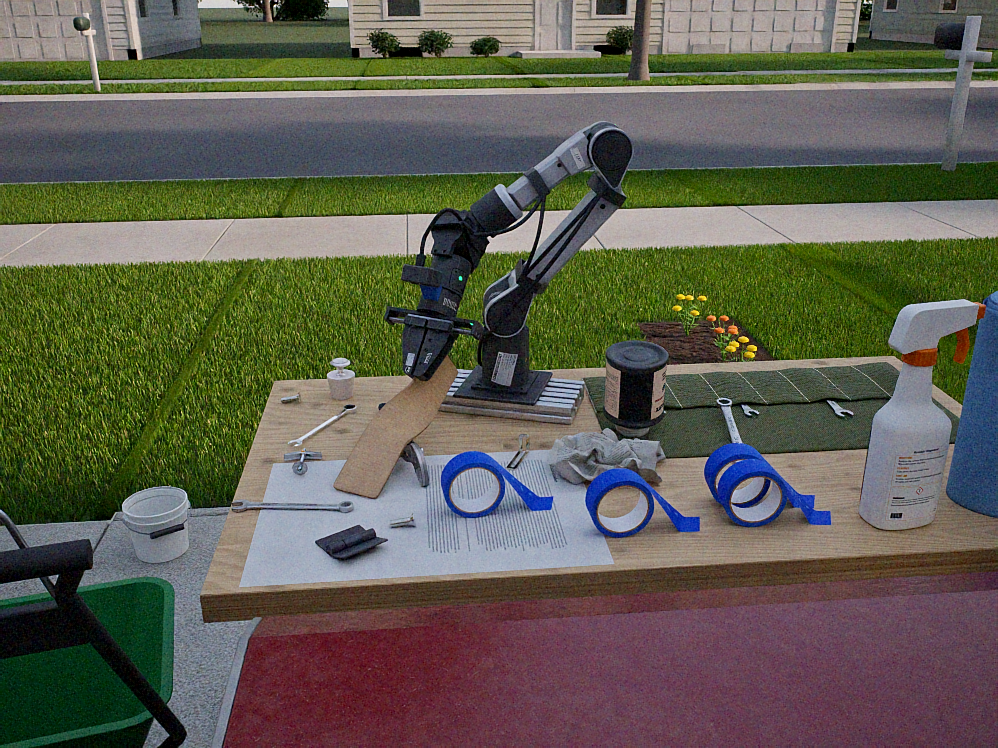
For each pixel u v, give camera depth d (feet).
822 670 1.748
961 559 3.576
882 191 24.572
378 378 5.217
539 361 13.116
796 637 1.839
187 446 10.761
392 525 3.717
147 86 56.372
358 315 15.055
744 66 70.862
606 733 1.601
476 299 15.950
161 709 3.936
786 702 1.669
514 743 1.580
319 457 4.297
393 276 17.171
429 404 4.431
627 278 17.142
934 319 3.427
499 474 3.748
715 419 4.672
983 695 1.682
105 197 24.331
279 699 1.683
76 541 2.794
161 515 8.348
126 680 3.589
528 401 4.605
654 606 1.961
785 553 3.543
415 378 4.360
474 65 73.400
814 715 1.638
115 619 5.063
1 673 4.910
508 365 4.678
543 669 1.755
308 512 3.847
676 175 27.032
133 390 12.400
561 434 4.528
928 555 3.554
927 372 3.490
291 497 3.965
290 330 14.468
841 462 4.237
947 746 1.568
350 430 4.585
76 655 5.011
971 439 3.764
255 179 26.947
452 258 4.414
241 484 4.076
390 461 4.049
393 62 77.837
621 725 1.618
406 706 1.665
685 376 5.169
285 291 16.358
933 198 23.771
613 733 1.600
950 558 3.569
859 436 4.474
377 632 1.861
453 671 1.751
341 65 74.410
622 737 1.592
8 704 4.922
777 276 17.118
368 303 15.741
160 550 8.501
